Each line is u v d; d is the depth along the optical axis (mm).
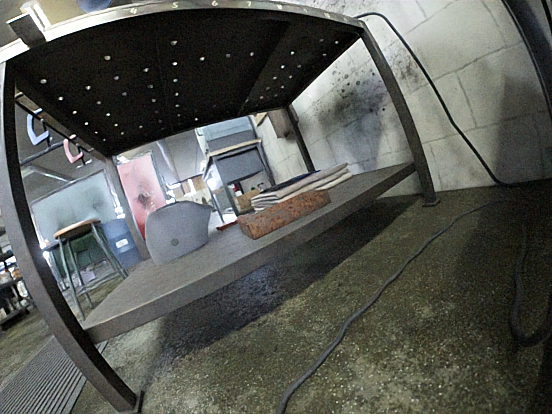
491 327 178
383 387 191
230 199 2002
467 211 498
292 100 1227
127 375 329
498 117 469
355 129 1108
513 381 97
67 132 2855
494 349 148
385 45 719
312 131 1445
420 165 685
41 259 208
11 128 180
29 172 2716
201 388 279
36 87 257
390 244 579
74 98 408
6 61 144
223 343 408
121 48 361
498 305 200
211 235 874
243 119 2129
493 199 486
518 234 294
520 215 338
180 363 358
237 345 390
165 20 326
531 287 179
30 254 186
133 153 5756
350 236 780
